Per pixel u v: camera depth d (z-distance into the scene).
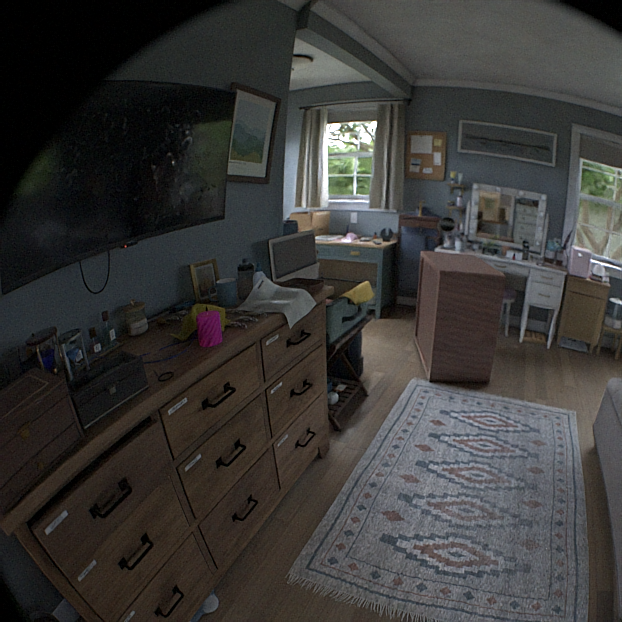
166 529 0.929
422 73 2.732
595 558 1.447
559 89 2.469
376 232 3.933
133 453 0.751
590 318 3.273
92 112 0.546
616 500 1.520
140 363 0.785
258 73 1.290
